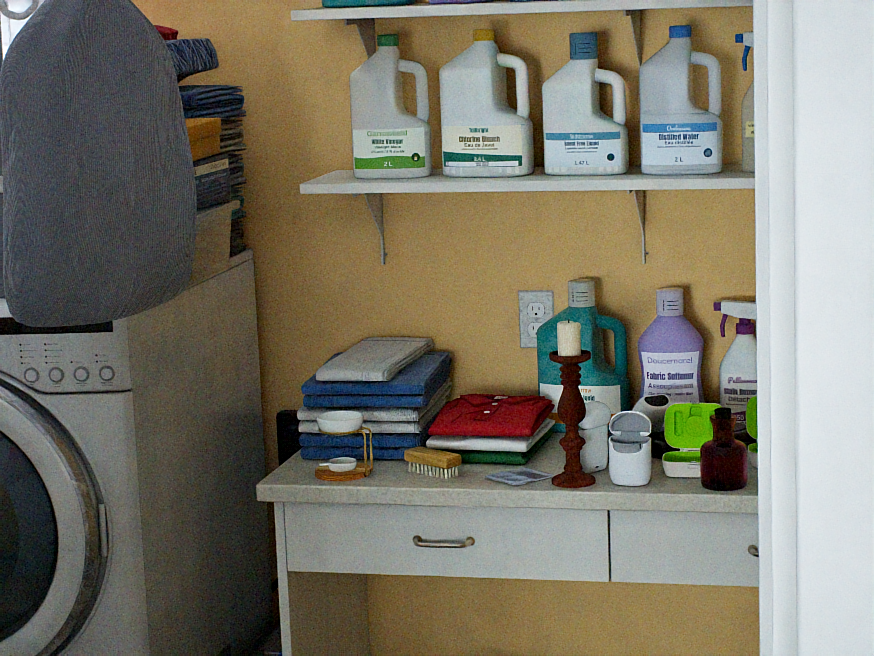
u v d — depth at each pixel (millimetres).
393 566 3590
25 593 3776
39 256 2851
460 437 3690
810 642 1097
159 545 3528
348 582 4033
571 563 3513
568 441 3487
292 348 4112
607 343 3959
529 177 3740
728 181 3598
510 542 3531
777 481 1098
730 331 3899
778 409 1091
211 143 3658
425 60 3939
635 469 3460
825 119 1044
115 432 3403
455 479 3569
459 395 4048
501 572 3545
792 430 1091
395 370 3757
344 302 4068
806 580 1091
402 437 3717
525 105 3757
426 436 3762
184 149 3079
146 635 3477
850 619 1090
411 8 3672
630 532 3478
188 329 3662
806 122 1047
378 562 3595
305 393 3735
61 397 3397
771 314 1082
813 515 1084
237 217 3943
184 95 3733
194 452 3695
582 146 3716
